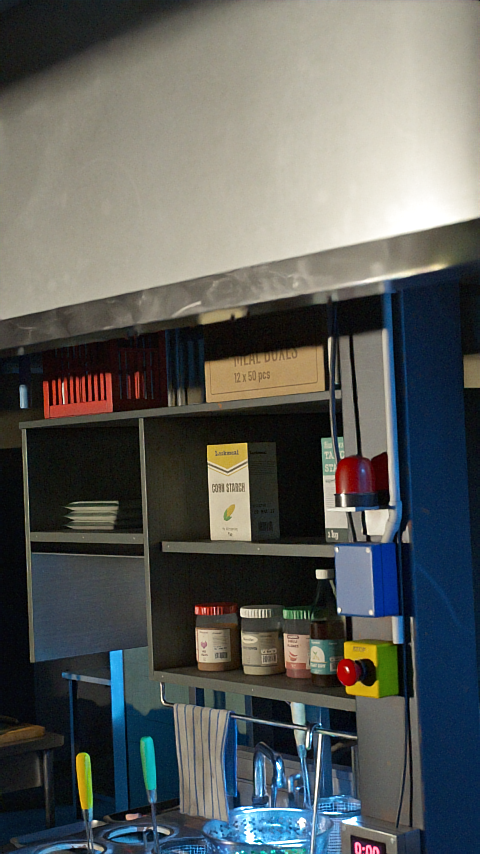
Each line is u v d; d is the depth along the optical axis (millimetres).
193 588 2779
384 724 2100
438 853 2055
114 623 3185
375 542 2084
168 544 2708
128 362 3025
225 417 2856
